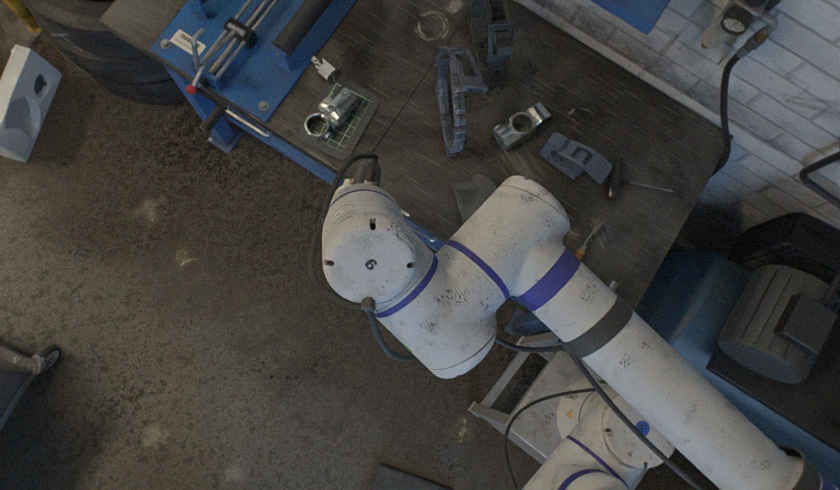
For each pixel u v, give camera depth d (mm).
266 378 2284
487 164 1577
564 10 1590
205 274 2331
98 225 2334
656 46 1517
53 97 2403
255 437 2247
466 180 1566
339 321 2336
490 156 1581
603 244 1563
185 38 1568
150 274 2317
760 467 791
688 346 1866
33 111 2352
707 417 791
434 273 758
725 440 790
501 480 2281
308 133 1514
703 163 1618
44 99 2355
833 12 1171
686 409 790
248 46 1552
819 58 1280
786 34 1274
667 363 795
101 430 2215
